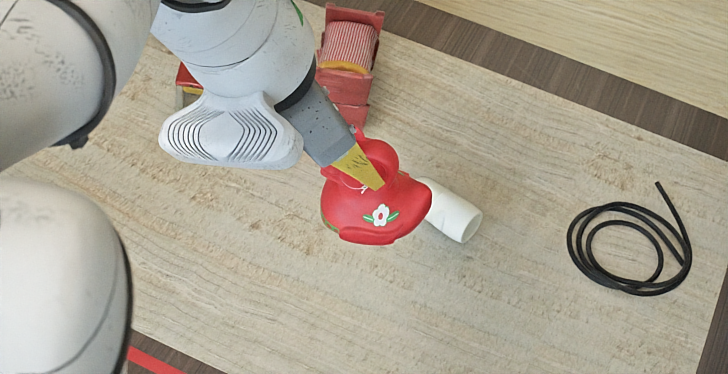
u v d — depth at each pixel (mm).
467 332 1245
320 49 1489
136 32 483
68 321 297
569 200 1393
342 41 1426
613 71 1559
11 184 326
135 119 1412
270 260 1286
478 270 1306
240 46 676
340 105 1402
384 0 1619
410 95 1491
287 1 714
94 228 317
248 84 705
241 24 664
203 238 1297
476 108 1487
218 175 1364
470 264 1311
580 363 1229
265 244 1301
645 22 1490
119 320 325
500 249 1330
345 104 1402
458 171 1408
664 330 1270
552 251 1335
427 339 1233
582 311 1279
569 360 1231
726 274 1336
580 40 1551
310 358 1202
